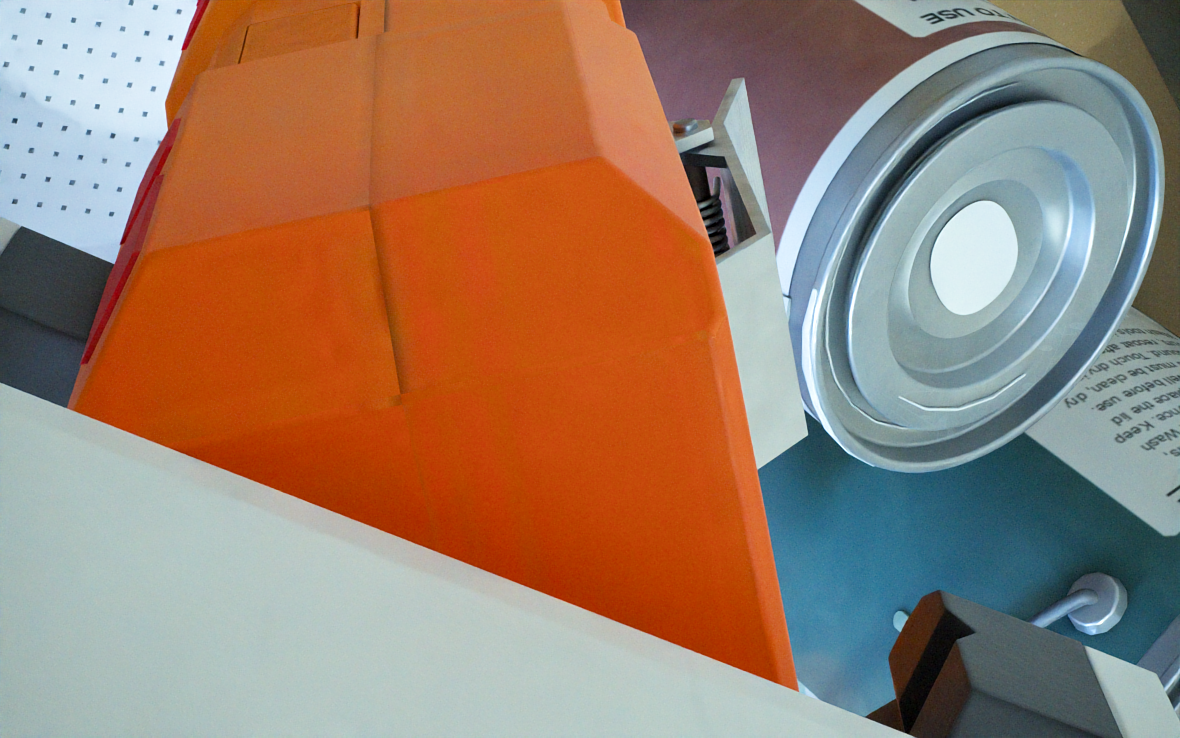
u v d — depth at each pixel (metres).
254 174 0.137
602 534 0.126
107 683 0.091
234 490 0.111
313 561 0.107
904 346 0.621
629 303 0.124
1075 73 0.609
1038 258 0.632
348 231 0.127
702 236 0.126
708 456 0.125
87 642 0.093
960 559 0.710
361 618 0.104
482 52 0.152
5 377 0.146
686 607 0.127
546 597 0.115
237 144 0.143
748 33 0.619
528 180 0.127
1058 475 0.707
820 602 0.745
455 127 0.138
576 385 0.124
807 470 0.752
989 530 0.708
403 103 0.144
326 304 0.126
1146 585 0.677
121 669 0.093
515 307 0.125
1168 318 0.861
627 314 0.124
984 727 0.152
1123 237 0.636
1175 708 0.669
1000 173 0.611
